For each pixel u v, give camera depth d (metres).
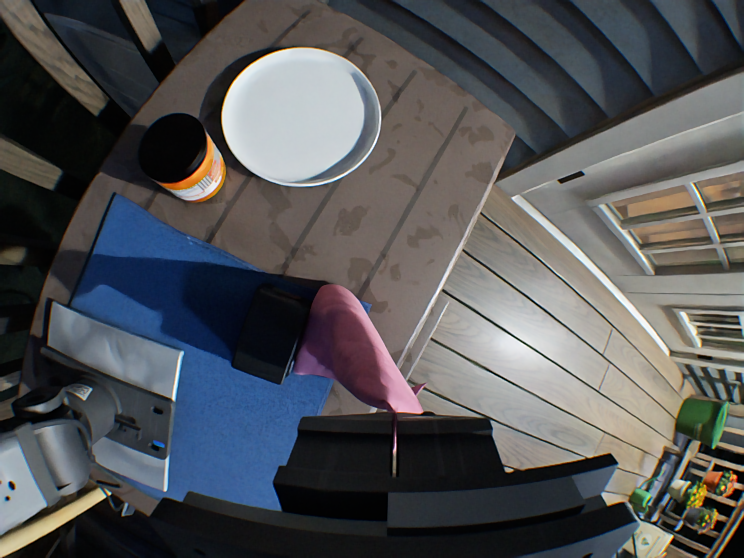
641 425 1.244
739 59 0.172
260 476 0.292
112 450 0.241
